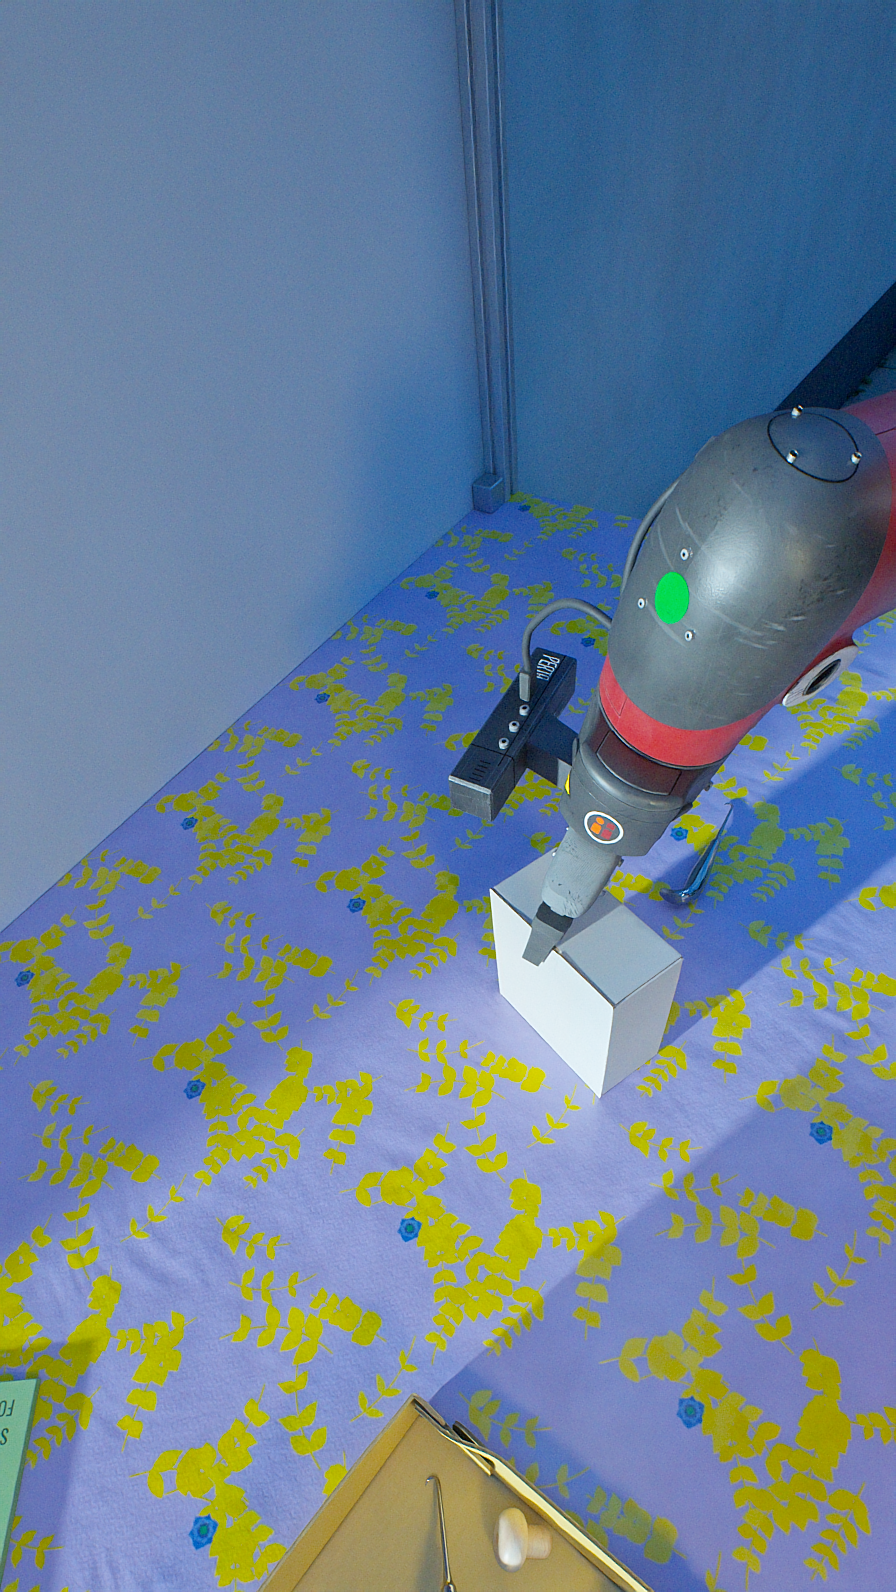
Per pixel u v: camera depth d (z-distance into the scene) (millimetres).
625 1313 586
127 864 871
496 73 837
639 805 372
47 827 826
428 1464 544
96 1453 569
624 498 1919
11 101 549
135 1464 563
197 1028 751
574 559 1100
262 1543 531
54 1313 623
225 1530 537
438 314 963
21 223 584
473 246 954
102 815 877
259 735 965
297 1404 574
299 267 784
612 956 561
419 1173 657
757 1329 573
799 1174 628
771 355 2258
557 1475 537
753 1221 612
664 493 334
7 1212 671
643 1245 610
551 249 1310
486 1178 649
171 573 816
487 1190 644
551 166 1225
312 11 688
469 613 1056
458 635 1033
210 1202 660
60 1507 553
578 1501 528
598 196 1346
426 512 1107
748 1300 583
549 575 1086
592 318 1487
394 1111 688
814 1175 627
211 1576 524
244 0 640
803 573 276
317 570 984
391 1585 511
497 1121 674
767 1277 590
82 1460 567
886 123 2183
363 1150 672
